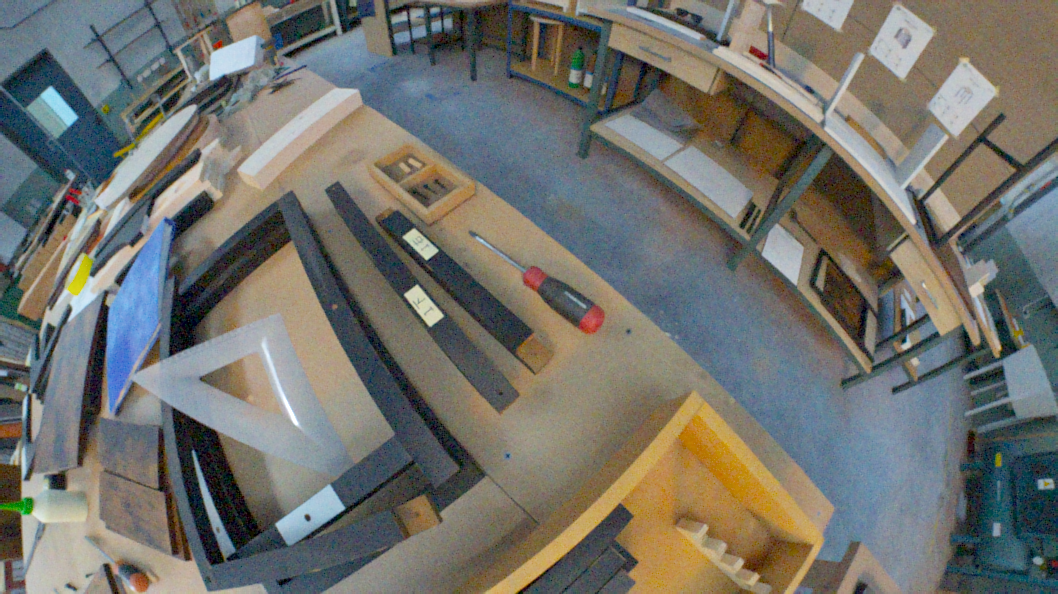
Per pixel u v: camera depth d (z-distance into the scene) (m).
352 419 0.296
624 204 1.439
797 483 0.272
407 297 0.333
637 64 1.595
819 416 0.998
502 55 2.252
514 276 0.383
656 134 1.410
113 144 1.362
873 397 1.026
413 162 0.456
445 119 1.711
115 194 0.294
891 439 0.903
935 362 1.128
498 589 0.177
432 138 1.615
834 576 0.208
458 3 1.434
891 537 0.626
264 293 0.355
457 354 0.309
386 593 0.215
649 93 1.612
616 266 1.273
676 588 0.221
